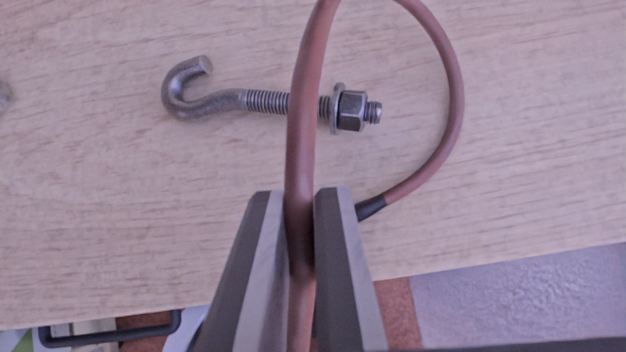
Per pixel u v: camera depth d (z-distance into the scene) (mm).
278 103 187
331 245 68
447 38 181
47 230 212
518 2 195
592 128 180
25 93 228
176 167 207
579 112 182
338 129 186
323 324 51
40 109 225
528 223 178
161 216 203
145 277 199
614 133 178
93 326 839
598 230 173
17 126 225
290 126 88
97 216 209
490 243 179
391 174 190
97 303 201
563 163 180
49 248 210
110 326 872
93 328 837
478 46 194
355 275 59
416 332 860
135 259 202
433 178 187
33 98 227
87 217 209
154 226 203
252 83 208
